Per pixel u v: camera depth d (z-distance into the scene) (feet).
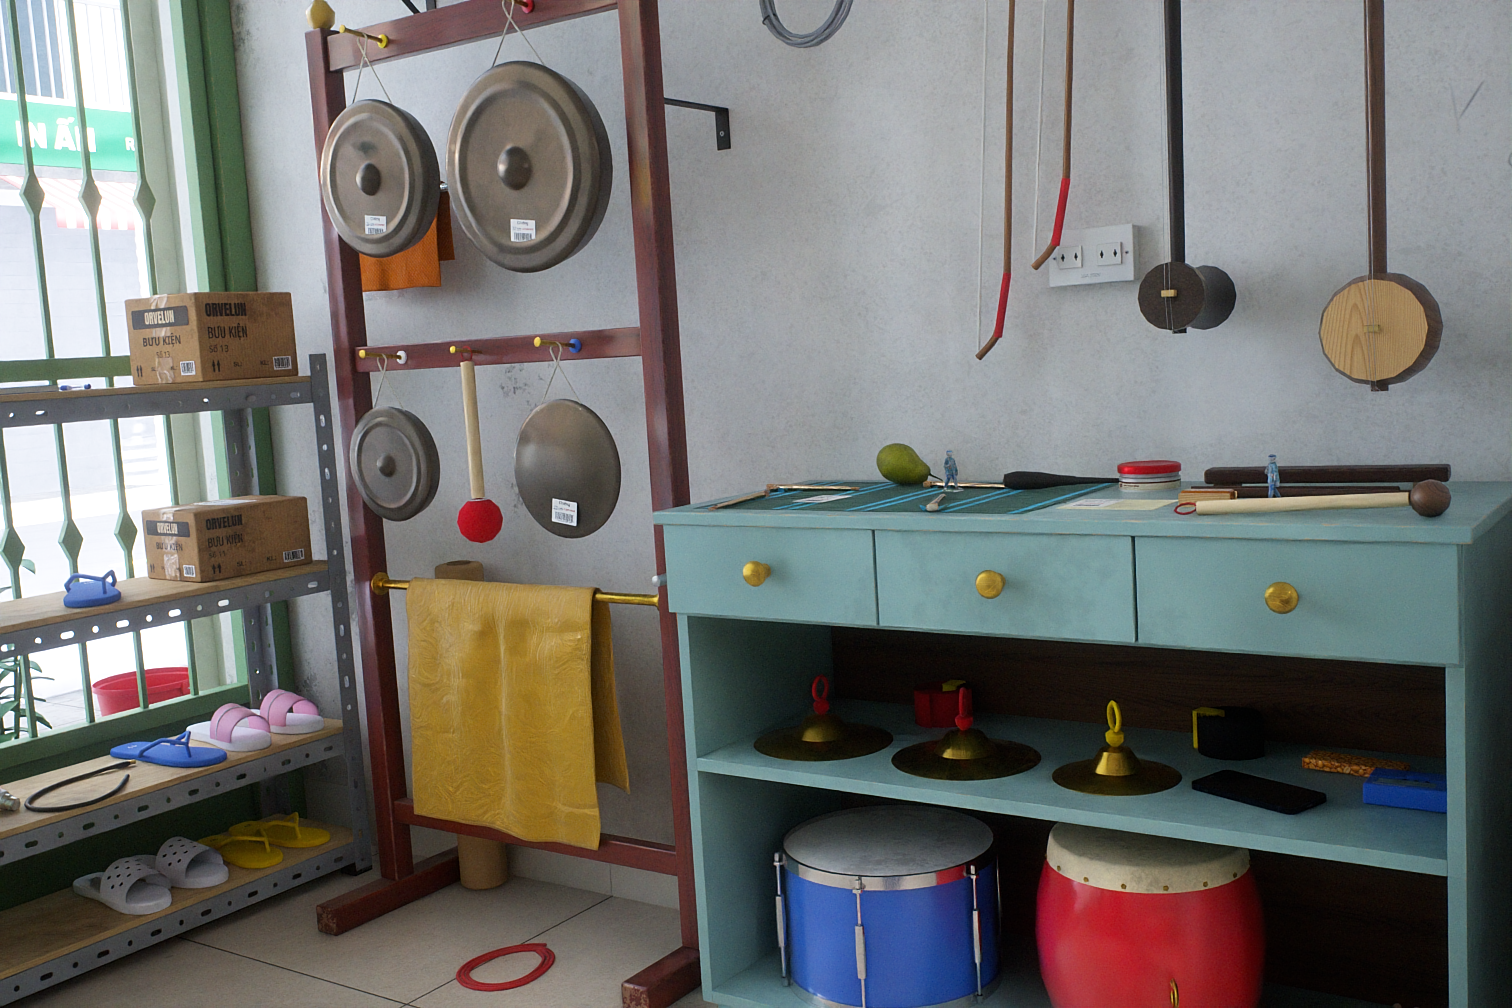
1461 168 5.823
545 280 8.594
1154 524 5.334
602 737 8.040
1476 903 5.129
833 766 6.514
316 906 8.577
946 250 7.125
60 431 9.029
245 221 9.971
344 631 9.402
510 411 8.879
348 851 9.459
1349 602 4.998
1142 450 6.696
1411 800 5.491
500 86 7.384
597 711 8.037
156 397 8.301
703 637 6.814
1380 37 5.539
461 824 8.537
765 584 6.360
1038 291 6.885
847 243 7.428
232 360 8.822
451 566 8.894
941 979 6.504
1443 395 5.961
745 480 7.963
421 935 8.452
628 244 8.216
